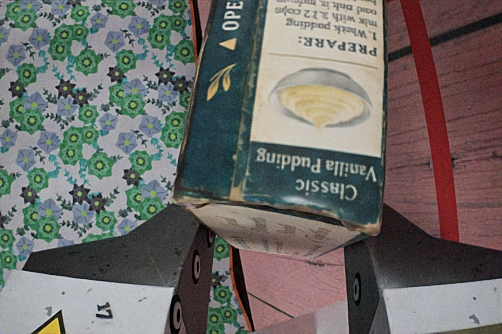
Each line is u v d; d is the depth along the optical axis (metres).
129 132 0.468
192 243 0.092
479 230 0.179
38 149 0.424
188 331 0.084
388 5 0.209
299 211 0.065
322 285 0.323
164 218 0.104
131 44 0.470
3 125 0.405
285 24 0.072
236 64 0.071
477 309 0.066
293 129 0.067
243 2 0.075
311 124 0.067
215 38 0.073
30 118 0.419
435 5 0.180
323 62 0.070
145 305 0.071
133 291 0.074
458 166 0.187
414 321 0.066
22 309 0.067
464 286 0.072
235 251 0.552
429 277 0.078
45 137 0.427
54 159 0.431
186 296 0.084
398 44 0.209
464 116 0.178
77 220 0.426
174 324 0.072
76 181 0.434
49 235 0.412
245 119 0.068
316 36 0.071
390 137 0.229
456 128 0.184
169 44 0.492
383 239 0.092
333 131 0.067
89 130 0.449
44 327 0.064
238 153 0.066
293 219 0.069
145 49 0.479
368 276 0.085
